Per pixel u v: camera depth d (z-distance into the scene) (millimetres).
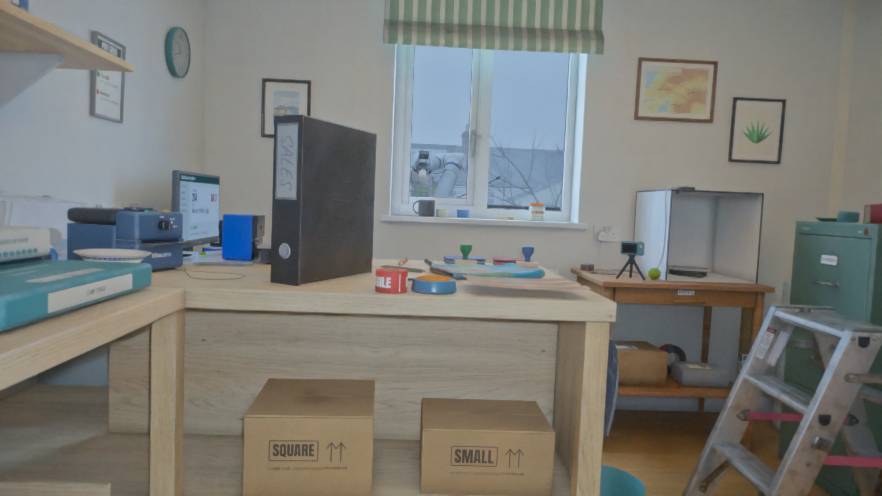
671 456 2669
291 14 3100
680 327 3277
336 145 1230
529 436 1181
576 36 3073
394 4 3080
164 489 1094
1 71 1503
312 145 1153
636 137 3203
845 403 1670
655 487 2360
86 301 823
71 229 1259
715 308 3277
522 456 1183
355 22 3114
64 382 1785
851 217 2390
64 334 697
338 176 1244
